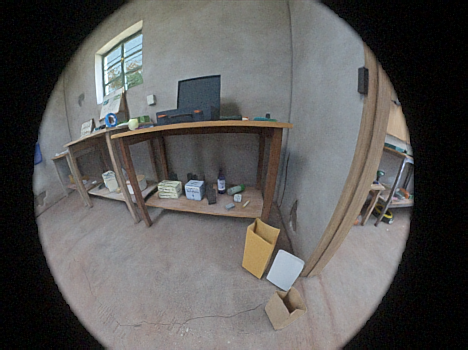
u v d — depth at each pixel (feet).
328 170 1.612
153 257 2.595
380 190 2.261
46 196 3.416
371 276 1.502
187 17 2.294
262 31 2.300
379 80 0.569
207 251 2.839
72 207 3.952
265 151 3.783
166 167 4.329
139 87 3.425
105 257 2.328
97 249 2.466
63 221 3.036
